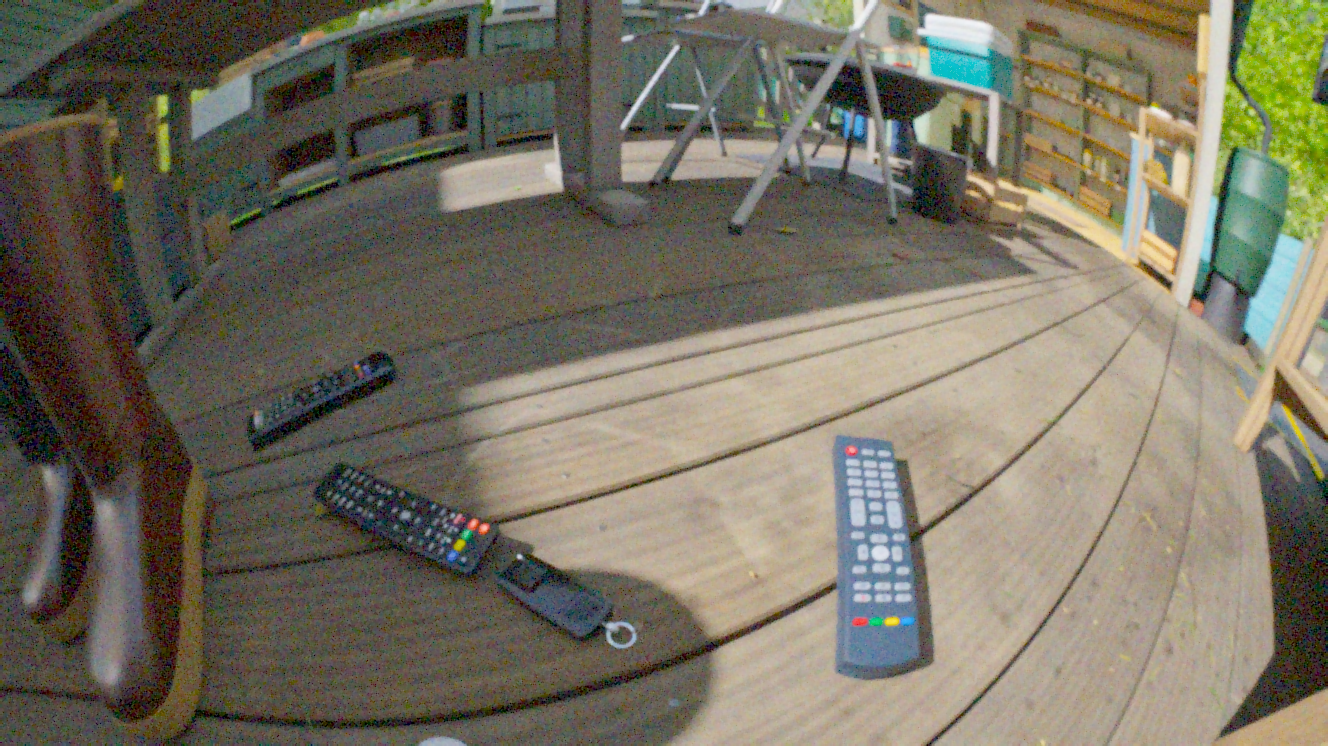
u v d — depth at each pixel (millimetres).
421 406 447
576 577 302
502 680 233
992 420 428
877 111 846
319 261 871
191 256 740
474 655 245
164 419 234
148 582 139
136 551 139
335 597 260
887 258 814
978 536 309
